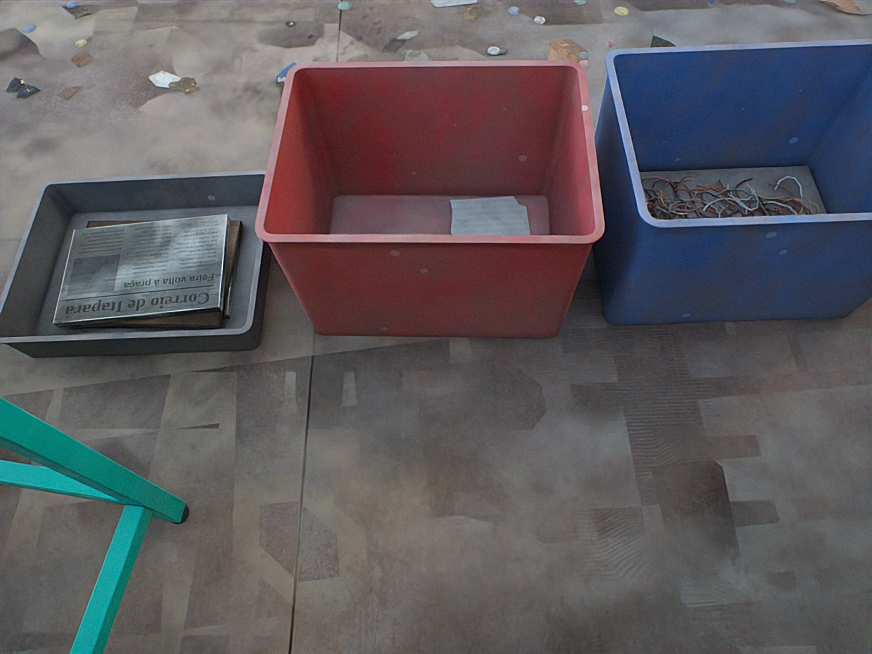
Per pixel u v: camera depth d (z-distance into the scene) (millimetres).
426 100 995
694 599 854
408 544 903
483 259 832
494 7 1464
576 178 917
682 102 1019
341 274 879
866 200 999
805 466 933
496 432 977
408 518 920
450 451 965
